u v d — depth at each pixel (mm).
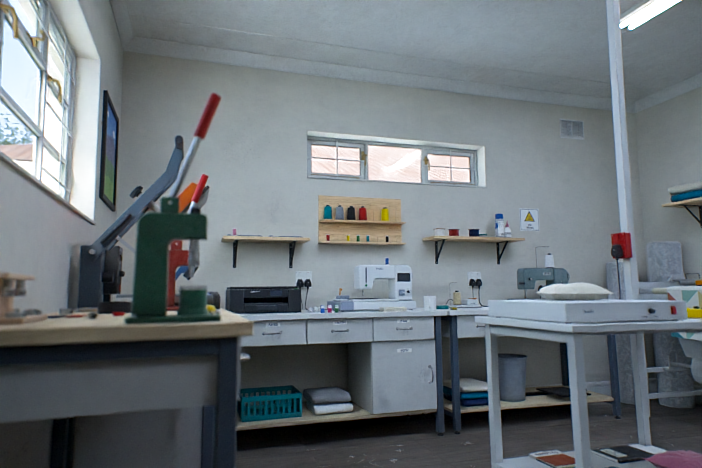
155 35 3394
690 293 3311
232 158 3583
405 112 4042
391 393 3153
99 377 1051
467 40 3492
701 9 3171
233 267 3496
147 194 2132
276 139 3696
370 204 3846
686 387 3964
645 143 4649
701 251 4128
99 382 1050
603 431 3313
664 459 1977
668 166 4424
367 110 3943
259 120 3673
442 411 3232
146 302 1095
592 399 3611
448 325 3432
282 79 3762
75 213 2120
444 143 4131
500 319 2001
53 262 1796
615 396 3647
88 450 1892
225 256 3493
